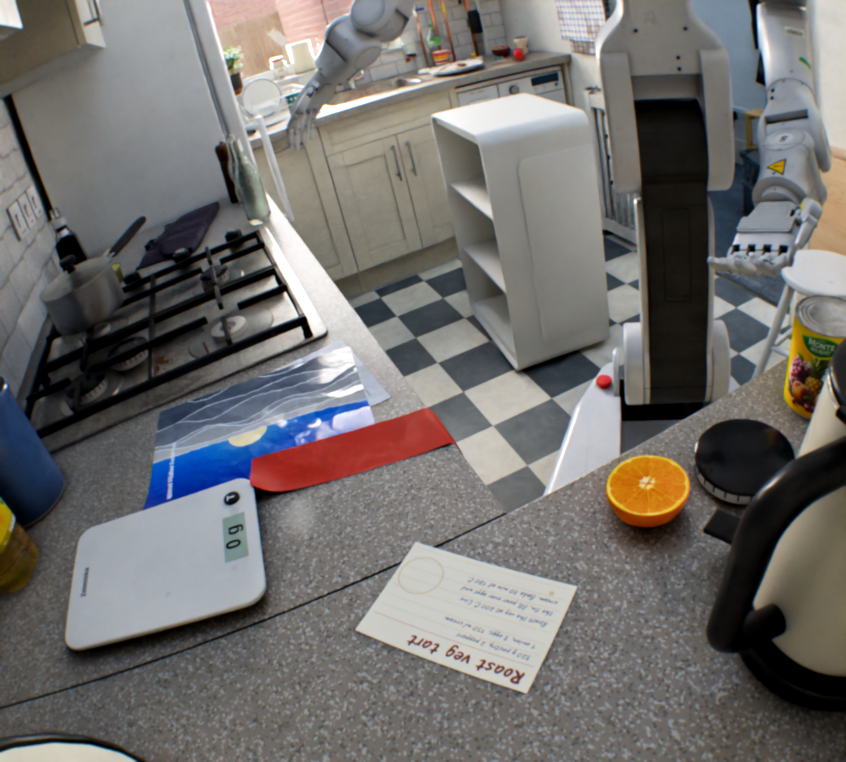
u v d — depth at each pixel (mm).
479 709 395
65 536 634
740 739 320
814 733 301
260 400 777
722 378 1033
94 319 996
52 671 473
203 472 681
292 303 908
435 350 2489
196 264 1248
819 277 1537
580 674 399
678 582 440
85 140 1450
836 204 1609
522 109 1938
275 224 1351
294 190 2605
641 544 480
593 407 1434
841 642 289
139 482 692
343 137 2573
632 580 454
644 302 1022
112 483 701
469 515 553
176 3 1370
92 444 783
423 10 2928
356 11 996
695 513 490
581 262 2039
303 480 637
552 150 1813
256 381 817
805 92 693
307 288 1025
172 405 819
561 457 1329
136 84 1437
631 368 1081
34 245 1320
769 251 594
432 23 2934
